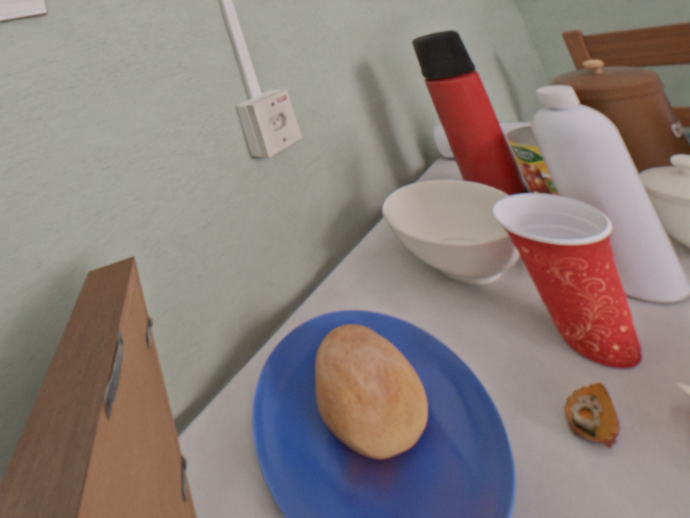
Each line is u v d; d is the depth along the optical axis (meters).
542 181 0.451
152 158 0.415
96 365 0.186
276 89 0.552
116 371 0.183
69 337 0.213
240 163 0.477
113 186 0.383
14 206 0.331
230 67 0.516
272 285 0.450
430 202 0.491
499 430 0.249
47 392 0.178
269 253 0.461
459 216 0.467
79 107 0.388
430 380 0.302
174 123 0.443
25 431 0.161
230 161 0.470
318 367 0.303
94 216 0.364
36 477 0.140
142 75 0.439
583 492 0.222
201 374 0.375
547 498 0.224
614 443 0.235
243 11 0.563
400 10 0.840
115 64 0.424
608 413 0.247
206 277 0.408
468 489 0.231
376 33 0.754
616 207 0.327
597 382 0.274
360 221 0.566
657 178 0.371
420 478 0.246
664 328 0.297
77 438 0.150
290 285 0.464
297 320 0.412
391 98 0.713
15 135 0.348
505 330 0.333
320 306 0.422
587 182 0.338
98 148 0.386
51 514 0.126
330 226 0.529
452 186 0.483
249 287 0.432
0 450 0.280
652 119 0.454
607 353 0.280
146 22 0.464
